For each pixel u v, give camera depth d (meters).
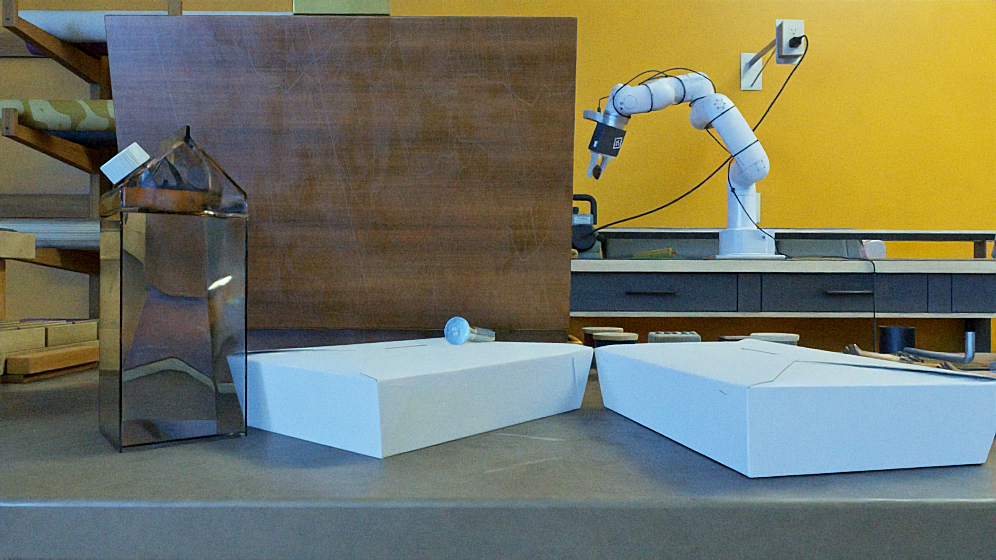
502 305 0.620
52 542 0.307
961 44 2.667
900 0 2.667
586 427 0.461
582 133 2.661
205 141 0.590
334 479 0.338
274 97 0.583
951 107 2.667
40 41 2.226
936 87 2.667
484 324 0.624
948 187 2.666
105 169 0.410
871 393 0.346
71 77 2.653
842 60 2.665
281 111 0.585
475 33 0.573
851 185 2.665
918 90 2.666
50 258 2.282
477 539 0.308
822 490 0.323
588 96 2.661
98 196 2.564
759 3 2.664
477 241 0.608
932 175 2.666
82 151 2.457
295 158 0.593
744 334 2.662
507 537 0.308
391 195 0.600
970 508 0.309
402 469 0.357
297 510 0.308
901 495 0.316
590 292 1.943
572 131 0.589
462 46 0.575
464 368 0.421
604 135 2.014
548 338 0.640
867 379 0.355
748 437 0.336
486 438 0.428
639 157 2.661
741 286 1.945
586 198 2.301
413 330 0.640
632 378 0.472
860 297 1.946
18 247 0.939
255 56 0.576
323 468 0.358
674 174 2.662
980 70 2.668
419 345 0.500
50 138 2.279
